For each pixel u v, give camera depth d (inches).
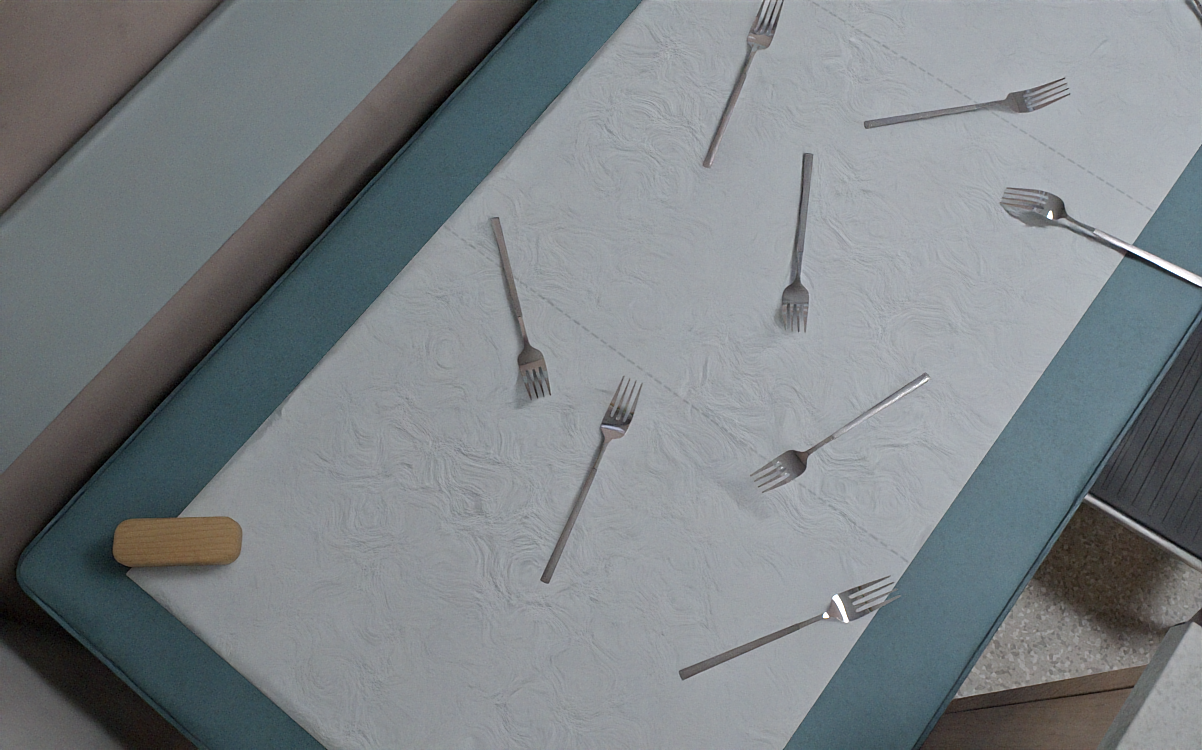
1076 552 63.11
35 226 28.88
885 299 38.26
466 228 39.25
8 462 34.03
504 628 34.92
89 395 36.27
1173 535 54.26
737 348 37.75
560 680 34.41
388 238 39.17
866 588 35.21
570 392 37.32
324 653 34.74
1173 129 40.19
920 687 34.28
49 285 30.70
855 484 36.25
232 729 34.09
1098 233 38.58
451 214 39.44
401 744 33.89
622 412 36.93
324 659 34.69
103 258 31.90
